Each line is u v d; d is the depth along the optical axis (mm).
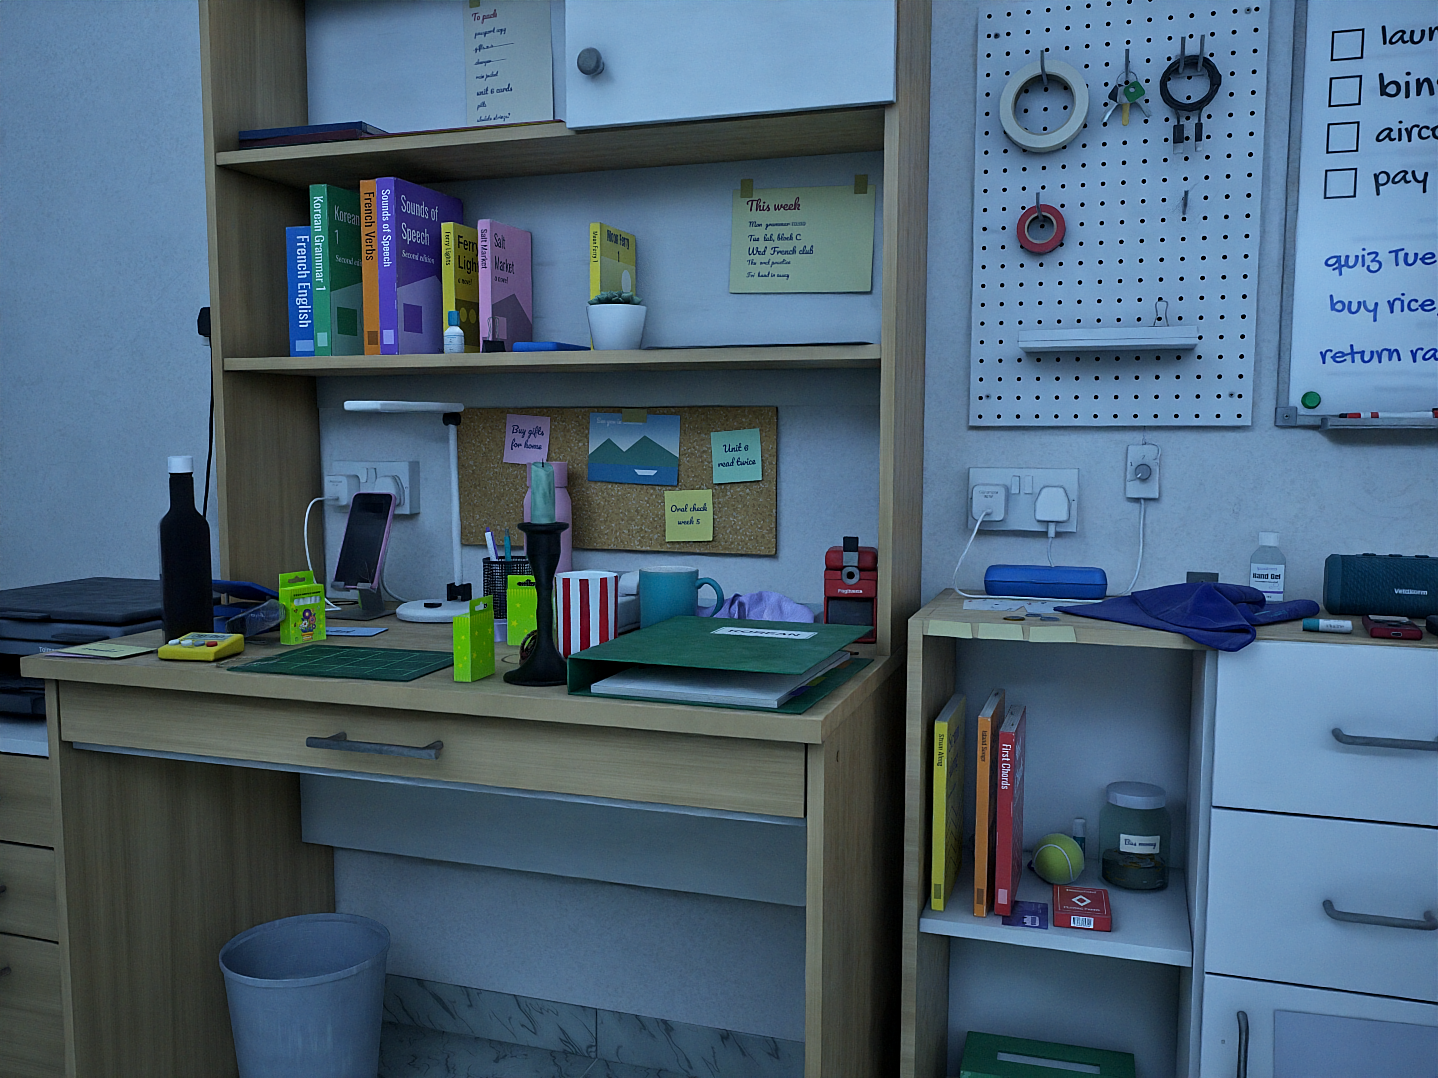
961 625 1459
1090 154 1642
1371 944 1330
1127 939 1457
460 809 1965
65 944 1621
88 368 2247
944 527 1773
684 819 1841
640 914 1989
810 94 1516
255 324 1926
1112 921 1511
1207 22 1582
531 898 2051
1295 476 1618
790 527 1847
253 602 1835
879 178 1740
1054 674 1727
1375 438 1584
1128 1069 1671
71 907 1621
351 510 1924
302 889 2078
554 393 1934
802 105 1521
